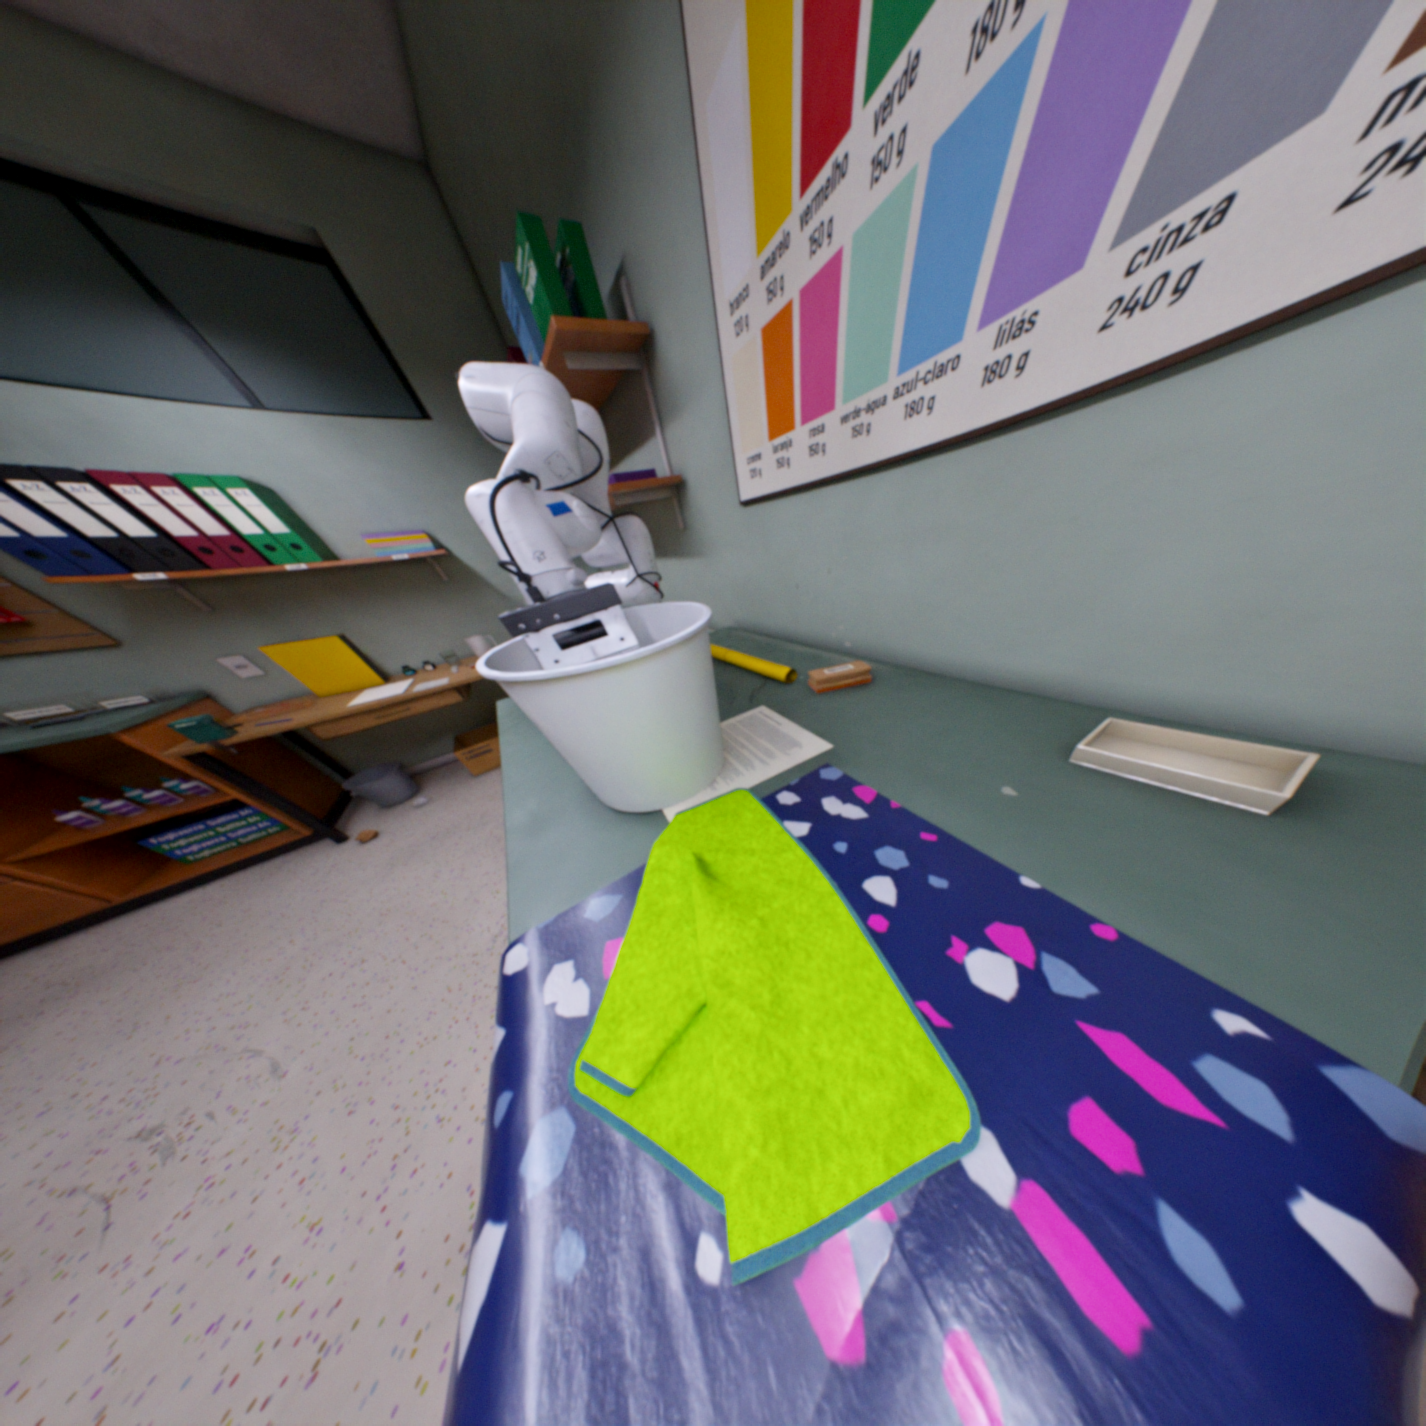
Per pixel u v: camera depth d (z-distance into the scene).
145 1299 0.930
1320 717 0.449
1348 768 0.418
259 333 1.772
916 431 0.591
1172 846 0.363
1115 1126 0.234
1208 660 0.478
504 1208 0.247
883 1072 0.257
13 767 1.830
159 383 1.727
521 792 0.622
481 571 2.269
